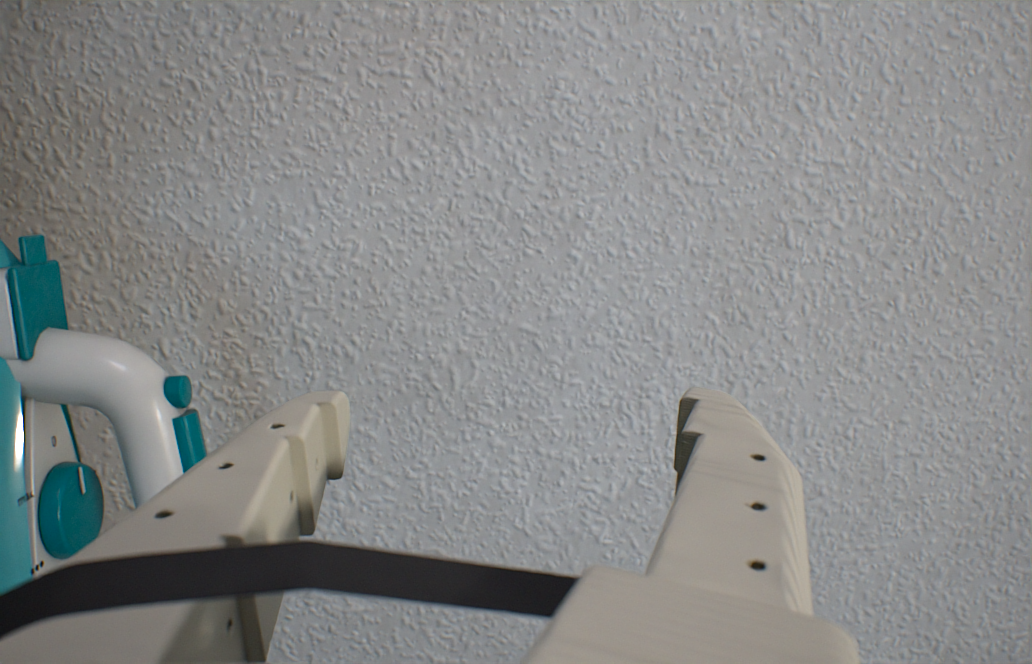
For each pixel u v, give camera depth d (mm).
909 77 487
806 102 490
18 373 368
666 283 514
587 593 57
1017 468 542
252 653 89
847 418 534
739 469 93
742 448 98
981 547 554
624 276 513
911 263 511
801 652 52
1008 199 503
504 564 557
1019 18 479
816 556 555
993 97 489
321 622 566
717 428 102
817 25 480
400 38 482
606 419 534
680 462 104
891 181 500
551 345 523
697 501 87
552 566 557
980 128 493
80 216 505
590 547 554
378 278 514
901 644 570
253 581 54
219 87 488
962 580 560
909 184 501
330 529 551
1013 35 482
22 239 366
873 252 510
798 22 480
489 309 518
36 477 376
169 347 523
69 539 381
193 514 86
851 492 545
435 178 500
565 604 55
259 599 88
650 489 545
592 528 551
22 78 487
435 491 545
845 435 536
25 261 368
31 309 369
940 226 506
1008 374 527
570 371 527
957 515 549
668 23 480
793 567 78
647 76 487
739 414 106
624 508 548
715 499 88
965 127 493
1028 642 570
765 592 74
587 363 526
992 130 494
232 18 480
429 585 58
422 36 482
